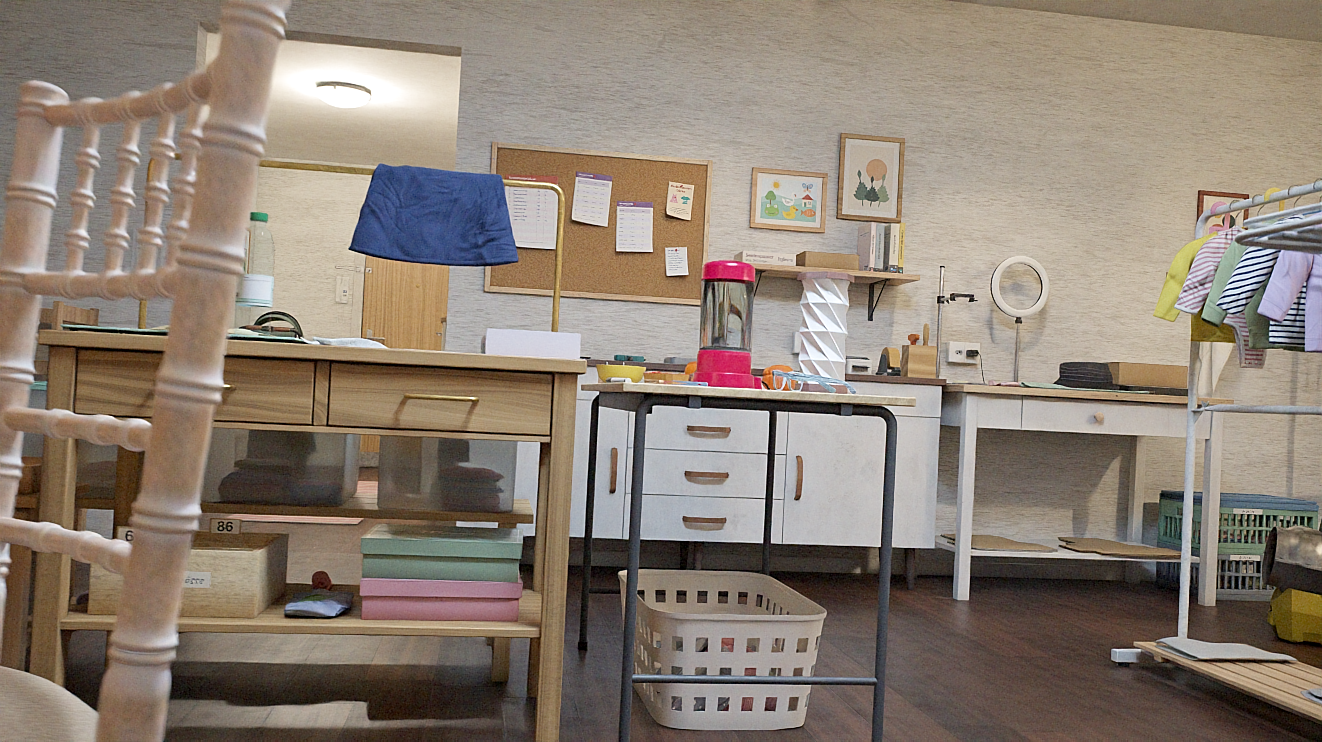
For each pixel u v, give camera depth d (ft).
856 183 15.446
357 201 29.757
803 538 13.753
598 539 14.890
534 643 8.346
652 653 7.823
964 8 15.763
